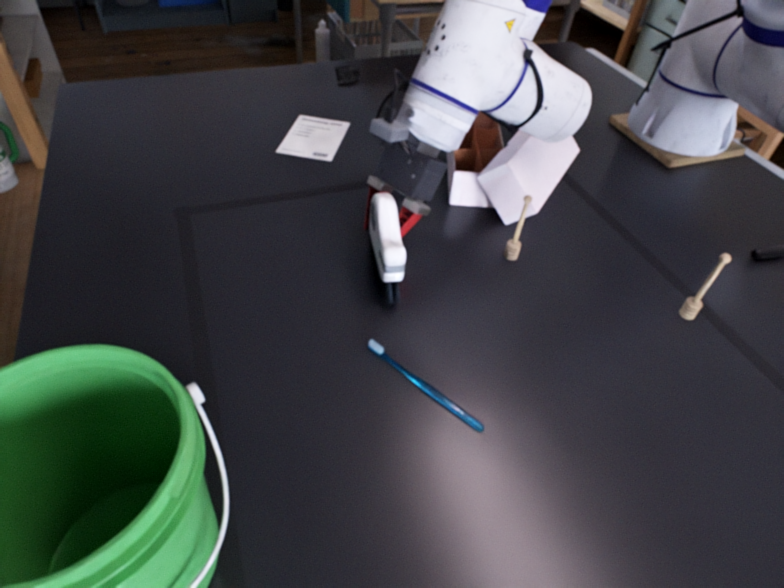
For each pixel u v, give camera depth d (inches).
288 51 125.87
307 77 48.09
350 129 41.77
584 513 20.99
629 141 42.94
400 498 21.01
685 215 35.98
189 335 26.23
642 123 41.58
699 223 35.41
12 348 50.16
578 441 23.26
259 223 32.78
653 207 36.44
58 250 30.04
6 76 62.70
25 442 16.38
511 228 33.86
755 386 25.96
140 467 19.95
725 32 34.56
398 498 21.00
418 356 26.10
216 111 42.62
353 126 42.14
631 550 20.08
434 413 23.85
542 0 30.09
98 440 18.30
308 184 36.07
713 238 34.31
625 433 23.68
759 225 35.63
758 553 20.27
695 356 27.11
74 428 17.44
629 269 31.66
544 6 30.53
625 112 46.67
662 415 24.46
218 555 19.14
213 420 22.97
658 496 21.67
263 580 18.65
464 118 27.03
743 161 41.67
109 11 127.18
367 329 27.16
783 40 29.38
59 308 27.00
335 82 47.68
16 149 67.45
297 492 20.94
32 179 69.40
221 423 22.90
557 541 20.17
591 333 27.83
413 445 22.67
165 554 14.24
